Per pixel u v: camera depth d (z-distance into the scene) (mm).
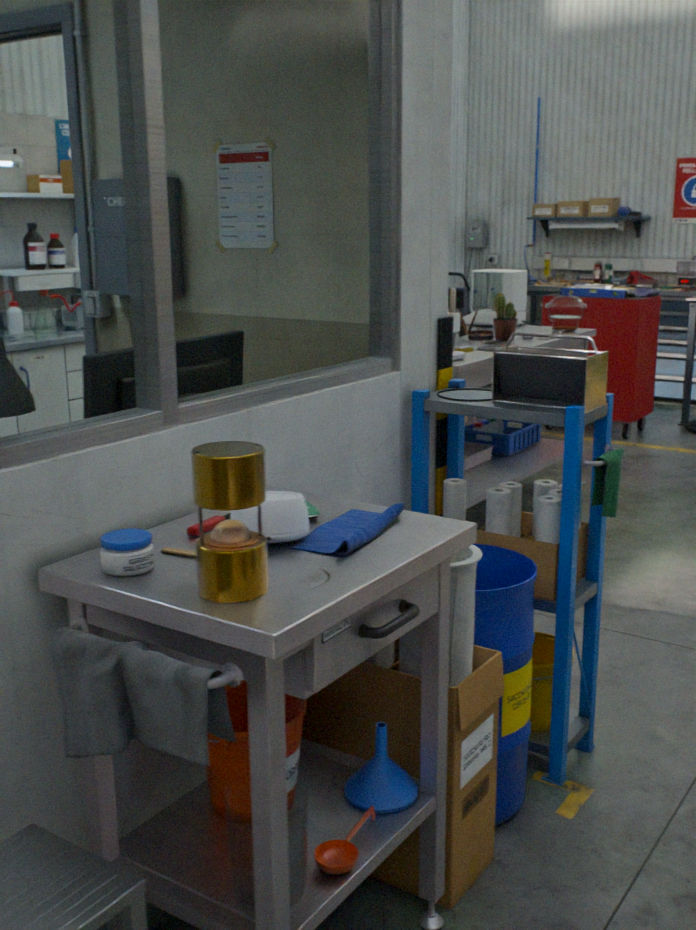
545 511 2471
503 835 2386
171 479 1919
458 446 2781
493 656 2145
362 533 1745
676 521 4808
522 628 2318
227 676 1424
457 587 2023
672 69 7783
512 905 2144
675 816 2456
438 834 2013
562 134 8371
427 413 2607
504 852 2322
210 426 1993
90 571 1633
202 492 1463
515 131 8600
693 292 7446
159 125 1793
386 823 1896
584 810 2484
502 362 2495
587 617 2669
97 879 1493
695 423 6961
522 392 2524
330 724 2211
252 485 1465
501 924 2087
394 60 2396
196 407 1973
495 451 5157
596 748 2771
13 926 1395
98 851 1773
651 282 7802
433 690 1933
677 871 2251
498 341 4730
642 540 4532
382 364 2533
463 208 8972
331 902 1693
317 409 2294
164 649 1739
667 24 7741
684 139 7843
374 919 2104
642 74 7918
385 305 2544
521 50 8415
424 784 1995
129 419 1827
